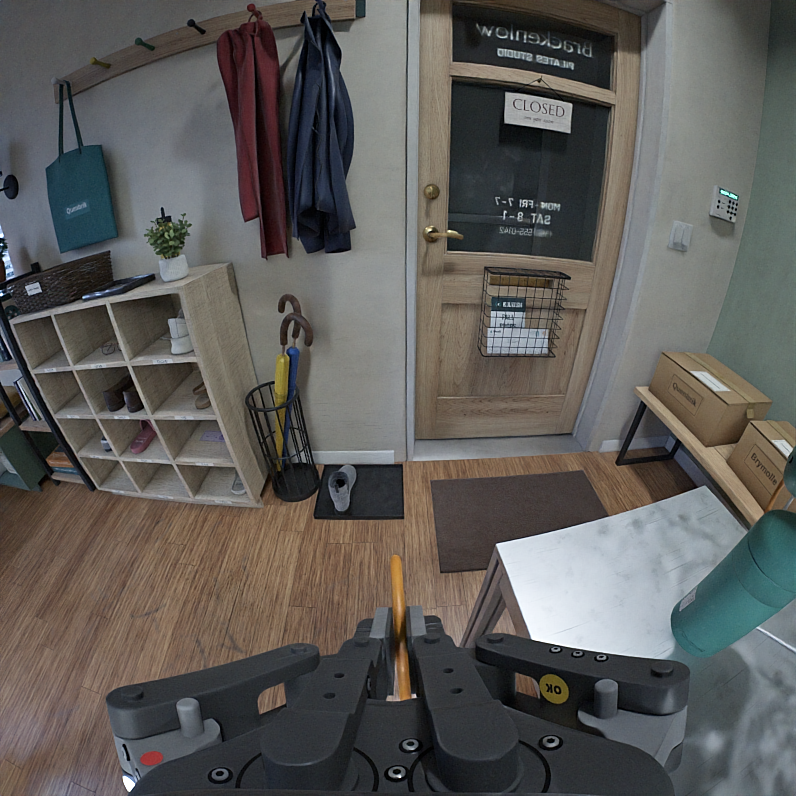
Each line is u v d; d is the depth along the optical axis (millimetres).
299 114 730
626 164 1032
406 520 1304
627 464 1540
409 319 1223
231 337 1076
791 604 284
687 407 1104
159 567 1013
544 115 936
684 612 300
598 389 1500
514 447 1677
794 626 255
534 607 368
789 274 824
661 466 1520
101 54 557
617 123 944
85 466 1115
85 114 664
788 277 831
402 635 116
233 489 1253
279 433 1246
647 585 372
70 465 1214
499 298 1339
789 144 657
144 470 1238
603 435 1588
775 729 162
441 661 65
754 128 761
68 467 1222
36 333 853
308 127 729
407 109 836
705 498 492
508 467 1562
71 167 717
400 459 1590
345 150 878
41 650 598
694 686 242
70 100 589
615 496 1374
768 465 731
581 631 333
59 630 685
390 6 639
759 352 1023
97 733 468
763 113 711
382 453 1554
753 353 1055
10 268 934
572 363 1536
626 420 1544
